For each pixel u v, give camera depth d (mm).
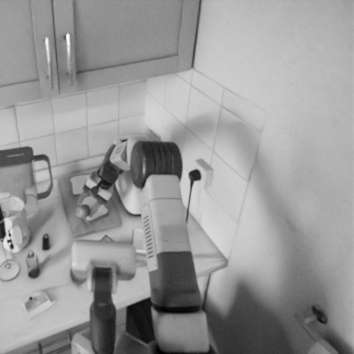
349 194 628
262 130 811
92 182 1054
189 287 567
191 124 1103
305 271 758
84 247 421
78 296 958
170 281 567
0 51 827
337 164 641
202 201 1117
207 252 1064
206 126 1024
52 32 841
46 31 835
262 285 906
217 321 1163
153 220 620
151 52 973
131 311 1676
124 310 1024
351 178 619
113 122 1411
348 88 597
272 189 813
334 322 706
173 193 646
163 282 568
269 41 747
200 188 1116
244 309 1001
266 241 863
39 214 1242
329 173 660
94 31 886
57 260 1066
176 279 570
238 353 1071
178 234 609
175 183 656
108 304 389
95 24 878
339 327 697
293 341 830
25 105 1241
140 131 1483
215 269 1032
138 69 975
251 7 781
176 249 595
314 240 720
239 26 828
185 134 1150
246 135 861
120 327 1060
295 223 762
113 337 432
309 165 701
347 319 676
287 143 746
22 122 1269
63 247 1108
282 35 712
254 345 984
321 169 675
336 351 667
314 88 661
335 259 679
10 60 845
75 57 893
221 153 974
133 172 713
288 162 752
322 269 713
